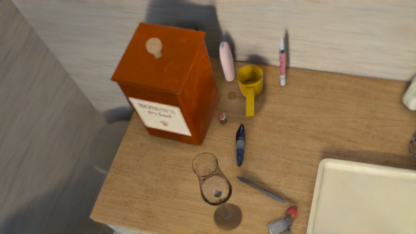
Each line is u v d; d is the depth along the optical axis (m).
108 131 1.220
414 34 0.757
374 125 0.841
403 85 0.867
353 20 0.764
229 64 0.869
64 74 1.205
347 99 0.873
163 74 0.710
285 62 0.922
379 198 0.776
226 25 0.863
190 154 0.875
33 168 1.161
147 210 0.838
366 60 0.850
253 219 0.799
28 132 1.113
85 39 1.040
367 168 0.785
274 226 0.778
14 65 1.020
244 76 0.905
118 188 0.867
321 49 0.855
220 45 0.850
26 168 1.134
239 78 0.891
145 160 0.884
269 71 0.929
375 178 0.792
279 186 0.818
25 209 1.164
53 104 1.186
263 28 0.843
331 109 0.869
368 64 0.859
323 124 0.858
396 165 0.801
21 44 1.028
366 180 0.793
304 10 0.772
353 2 0.727
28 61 1.061
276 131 0.867
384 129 0.834
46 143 1.191
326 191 0.796
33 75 1.088
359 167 0.788
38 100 1.125
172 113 0.773
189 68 0.709
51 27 1.030
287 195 0.808
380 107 0.855
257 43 0.889
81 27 0.999
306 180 0.815
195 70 0.741
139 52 0.737
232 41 0.904
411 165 0.797
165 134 0.872
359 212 0.771
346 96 0.876
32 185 1.171
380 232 0.751
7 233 1.115
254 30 0.855
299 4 0.762
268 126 0.874
